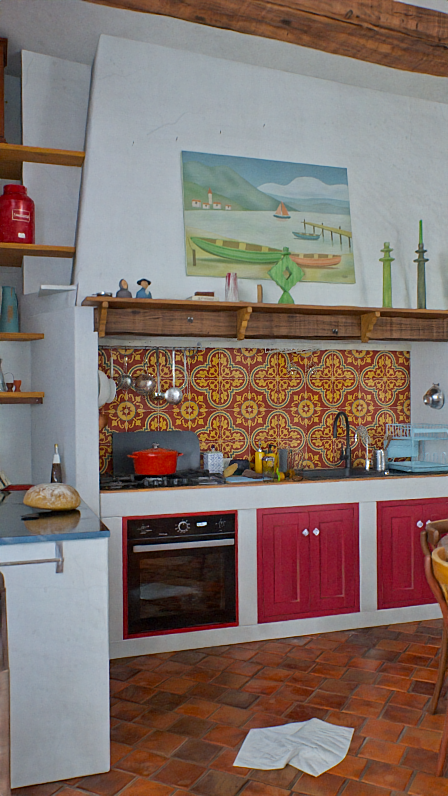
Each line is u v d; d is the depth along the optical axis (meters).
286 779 2.411
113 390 3.683
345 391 4.648
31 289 4.027
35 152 3.867
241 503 3.773
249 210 3.866
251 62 4.027
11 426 3.886
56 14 3.633
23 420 3.906
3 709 1.299
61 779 2.411
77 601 2.430
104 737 2.457
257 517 3.811
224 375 4.382
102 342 4.126
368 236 4.124
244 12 3.264
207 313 3.712
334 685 3.202
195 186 3.785
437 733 2.730
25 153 3.882
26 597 2.376
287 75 4.113
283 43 3.807
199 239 3.747
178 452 3.961
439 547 2.471
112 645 3.550
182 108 3.867
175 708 2.987
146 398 4.224
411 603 4.113
